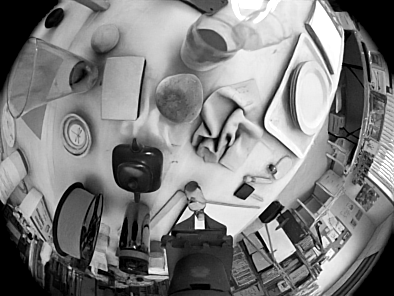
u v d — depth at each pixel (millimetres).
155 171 217
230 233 484
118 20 115
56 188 224
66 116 153
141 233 229
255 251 1904
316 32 151
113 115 180
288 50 206
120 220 330
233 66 213
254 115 270
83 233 133
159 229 383
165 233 401
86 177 242
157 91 171
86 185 251
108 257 461
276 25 168
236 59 206
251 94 246
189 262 96
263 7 139
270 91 252
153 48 168
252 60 211
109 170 251
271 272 1477
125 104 178
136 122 223
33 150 151
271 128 274
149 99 211
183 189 320
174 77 159
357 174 1226
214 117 243
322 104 274
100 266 440
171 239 120
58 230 102
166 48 174
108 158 239
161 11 129
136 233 221
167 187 307
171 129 247
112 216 316
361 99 735
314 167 1819
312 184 2135
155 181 226
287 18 153
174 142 260
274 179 397
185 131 255
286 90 253
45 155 176
